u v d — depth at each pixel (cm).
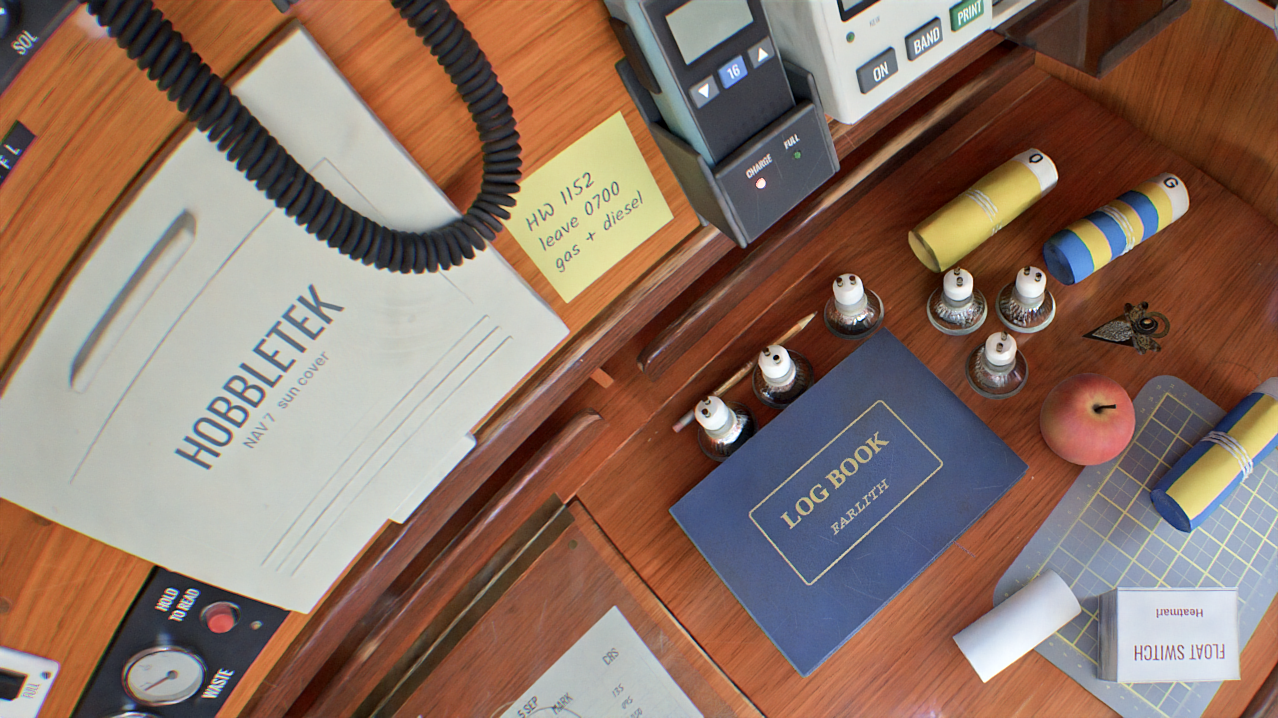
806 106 30.3
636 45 23.4
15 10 5.8
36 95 8.0
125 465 14.0
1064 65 63.0
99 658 16.1
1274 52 45.3
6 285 9.2
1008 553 47.2
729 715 42.9
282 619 25.4
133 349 13.1
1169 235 57.2
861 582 44.8
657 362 51.0
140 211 11.7
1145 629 39.6
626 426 50.9
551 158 26.4
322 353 19.8
